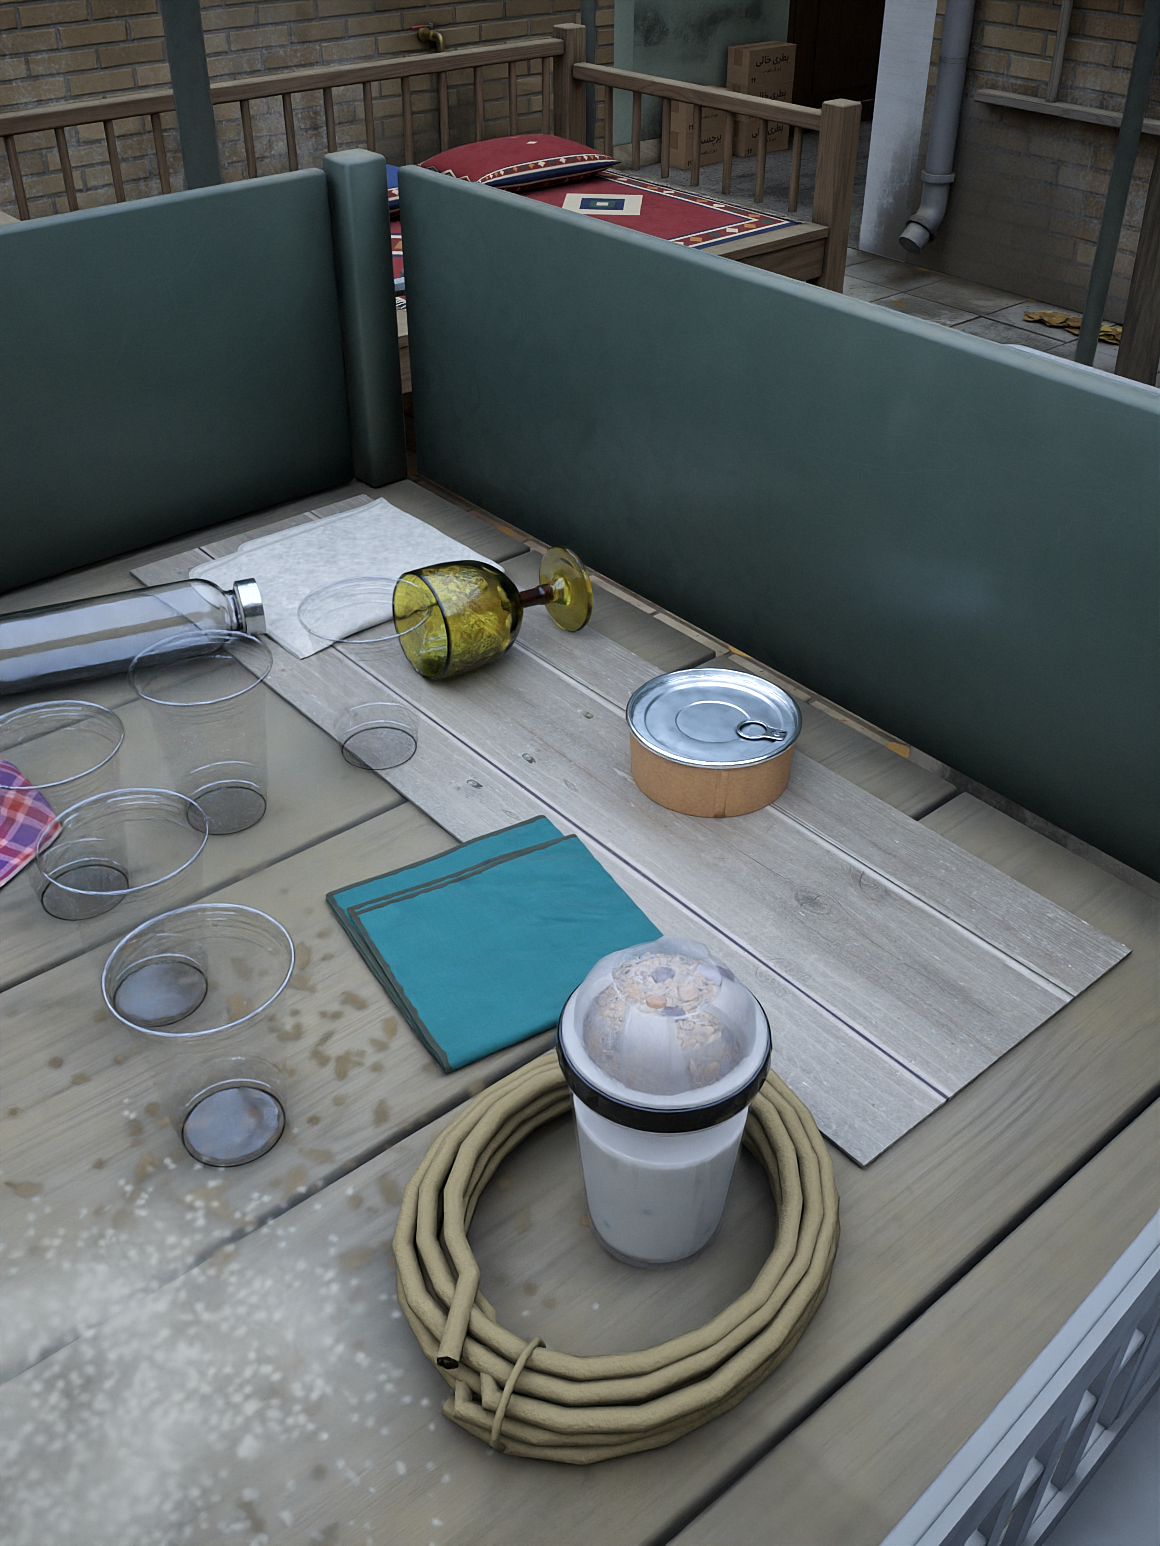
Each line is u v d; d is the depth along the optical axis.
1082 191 4.084
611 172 3.747
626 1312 0.671
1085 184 4.068
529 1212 0.718
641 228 3.271
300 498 1.419
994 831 0.975
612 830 0.970
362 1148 0.752
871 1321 0.667
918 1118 0.763
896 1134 0.754
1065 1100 0.777
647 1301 0.676
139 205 1.171
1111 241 2.914
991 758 0.989
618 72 3.671
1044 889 0.924
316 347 1.341
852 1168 0.740
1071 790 0.944
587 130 4.000
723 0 5.685
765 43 5.845
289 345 1.321
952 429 0.908
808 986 0.846
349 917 0.897
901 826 0.973
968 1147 0.751
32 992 0.847
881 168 4.593
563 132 3.896
